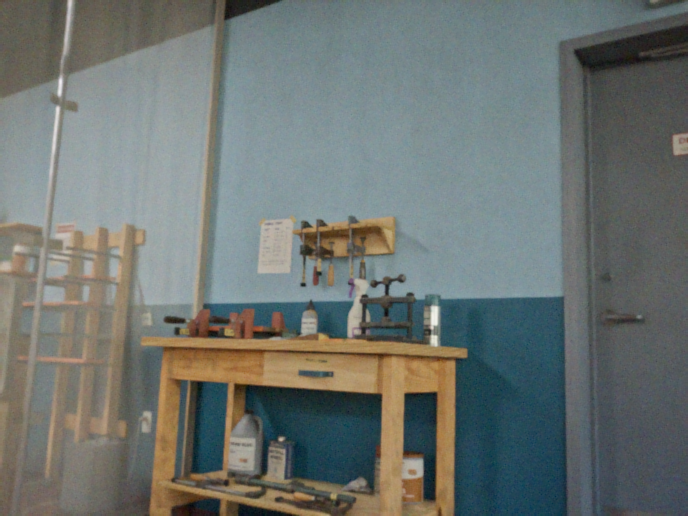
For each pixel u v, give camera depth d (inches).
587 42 103.60
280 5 143.95
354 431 116.95
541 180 104.82
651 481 96.59
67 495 126.15
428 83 119.49
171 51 162.91
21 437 108.38
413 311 114.04
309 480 118.92
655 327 99.46
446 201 113.74
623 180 105.37
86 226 171.55
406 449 110.76
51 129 188.26
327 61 133.86
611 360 102.22
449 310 110.27
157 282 152.58
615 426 100.45
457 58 116.90
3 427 109.28
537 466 98.36
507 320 104.40
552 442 97.68
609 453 100.34
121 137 168.99
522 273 104.22
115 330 152.94
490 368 104.75
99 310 150.15
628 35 100.18
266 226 136.14
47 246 113.81
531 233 104.40
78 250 146.39
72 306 144.34
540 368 100.34
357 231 119.42
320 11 137.05
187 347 113.95
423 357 101.85
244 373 105.73
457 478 105.01
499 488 101.02
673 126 102.41
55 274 176.06
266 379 102.07
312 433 121.91
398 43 124.62
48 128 189.24
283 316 130.05
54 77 191.69
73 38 189.17
